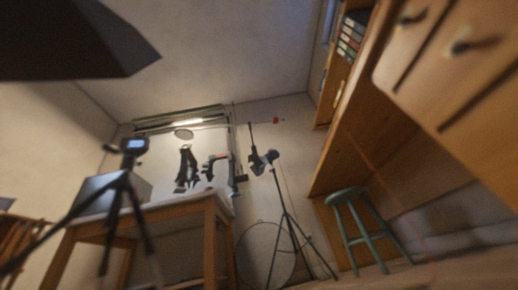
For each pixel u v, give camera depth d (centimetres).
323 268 153.5
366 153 133.8
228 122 257.4
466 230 104.5
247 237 169.9
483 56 37.9
